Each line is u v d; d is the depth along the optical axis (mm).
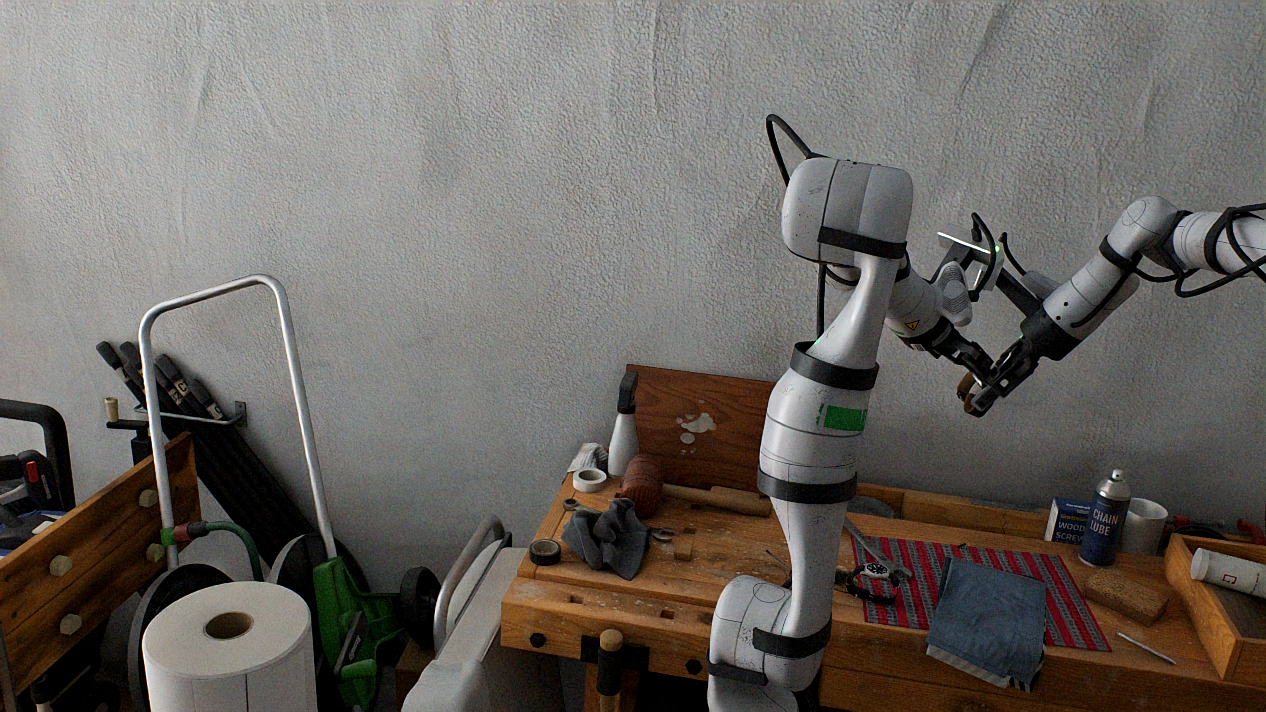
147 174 2058
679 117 1820
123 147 2045
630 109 1830
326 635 1812
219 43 1934
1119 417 1858
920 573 1668
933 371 1894
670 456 1994
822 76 1749
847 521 1798
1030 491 1936
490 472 2149
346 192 1990
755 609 981
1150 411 1844
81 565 1885
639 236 1907
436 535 2230
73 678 2256
